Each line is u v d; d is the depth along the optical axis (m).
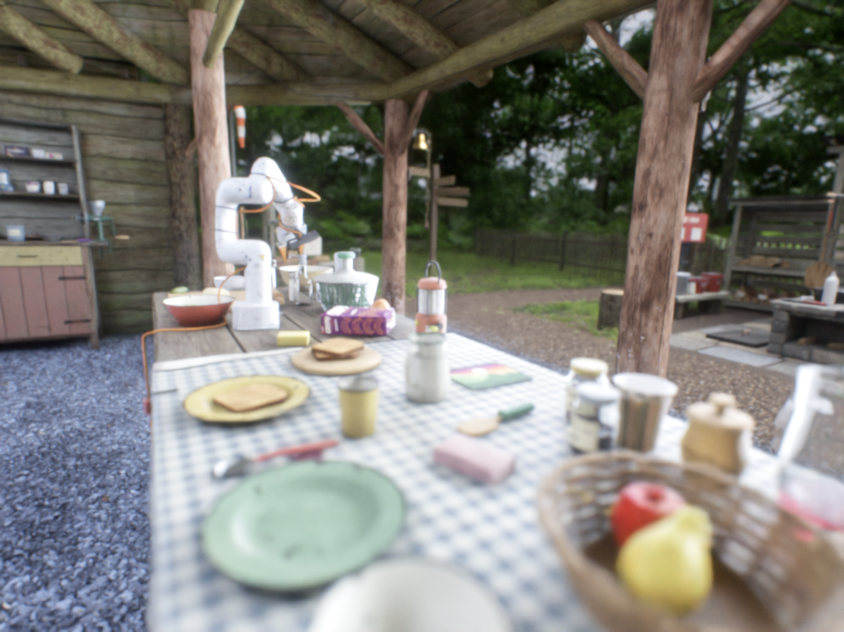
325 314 1.430
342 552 0.470
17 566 1.426
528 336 4.653
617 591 0.345
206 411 0.788
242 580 0.419
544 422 0.833
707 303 6.289
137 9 3.323
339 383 0.757
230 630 0.393
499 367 1.139
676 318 5.799
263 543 0.490
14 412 2.521
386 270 4.196
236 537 0.483
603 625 0.397
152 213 4.146
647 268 1.968
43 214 3.733
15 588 1.352
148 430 2.370
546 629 0.404
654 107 1.881
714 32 12.101
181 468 0.643
